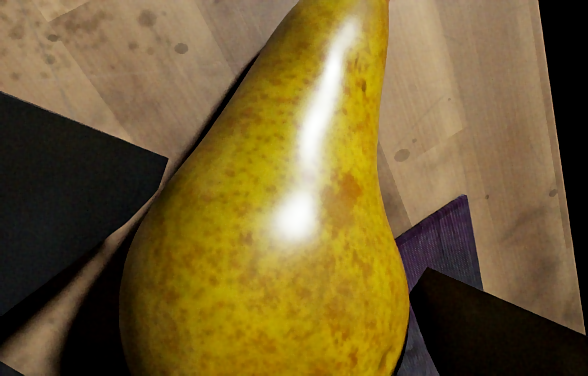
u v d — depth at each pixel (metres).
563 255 0.178
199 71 0.104
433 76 0.126
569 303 0.192
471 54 0.128
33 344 0.114
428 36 0.121
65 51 0.093
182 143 0.108
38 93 0.094
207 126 0.109
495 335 0.056
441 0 0.118
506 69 0.134
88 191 0.051
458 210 0.145
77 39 0.093
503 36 0.129
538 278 0.178
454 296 0.067
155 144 0.106
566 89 1.340
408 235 0.141
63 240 0.050
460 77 0.129
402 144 0.131
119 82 0.099
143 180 0.068
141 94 0.101
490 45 0.129
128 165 0.059
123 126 0.102
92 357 0.122
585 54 1.315
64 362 0.119
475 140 0.140
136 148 0.059
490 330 0.057
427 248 0.147
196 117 0.107
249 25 0.104
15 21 0.088
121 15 0.094
